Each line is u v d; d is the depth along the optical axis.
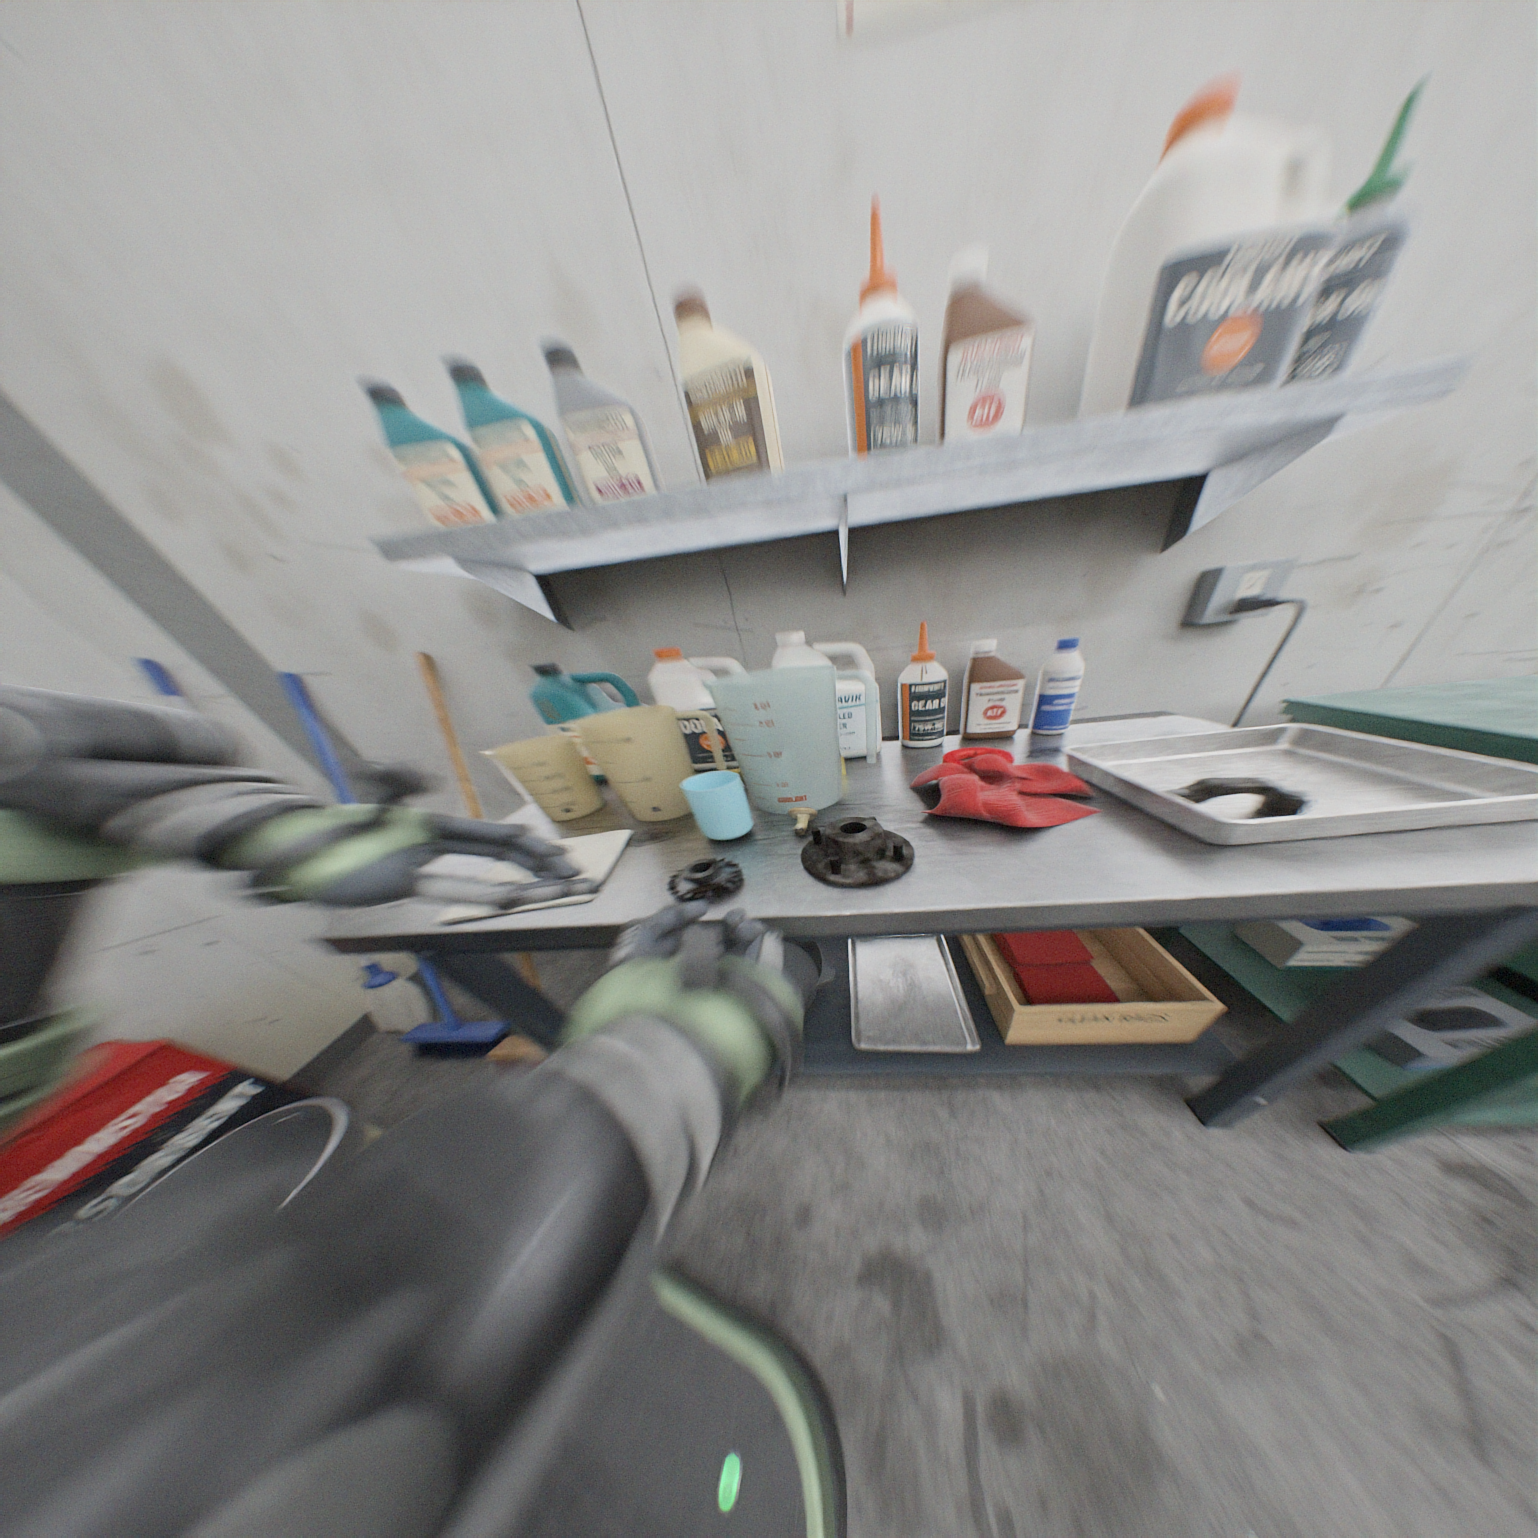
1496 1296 0.555
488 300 0.513
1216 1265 0.608
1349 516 0.615
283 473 0.631
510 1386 0.057
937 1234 0.672
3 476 0.641
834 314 0.510
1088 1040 0.767
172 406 0.587
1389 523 0.618
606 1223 0.073
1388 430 0.556
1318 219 0.362
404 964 1.296
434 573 0.711
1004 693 0.709
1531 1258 0.580
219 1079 0.788
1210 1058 0.725
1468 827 0.365
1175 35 0.392
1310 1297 0.571
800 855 0.440
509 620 0.755
